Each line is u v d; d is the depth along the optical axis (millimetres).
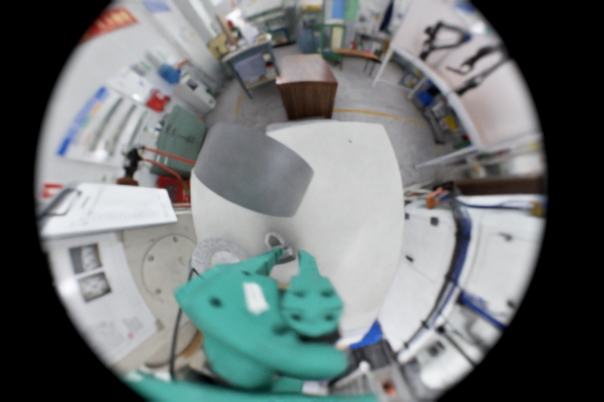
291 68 512
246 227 204
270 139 64
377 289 124
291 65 520
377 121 813
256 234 198
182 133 750
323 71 455
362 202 169
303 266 59
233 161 60
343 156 183
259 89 1161
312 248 178
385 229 151
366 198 168
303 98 659
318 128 196
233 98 1259
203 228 231
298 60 523
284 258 158
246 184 64
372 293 125
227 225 213
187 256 185
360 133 179
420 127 618
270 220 196
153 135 430
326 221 179
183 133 768
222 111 1259
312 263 62
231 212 213
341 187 179
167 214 156
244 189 64
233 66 491
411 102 641
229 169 59
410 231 385
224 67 1048
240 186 62
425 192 385
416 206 440
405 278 271
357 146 179
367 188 169
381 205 159
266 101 1088
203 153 62
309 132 198
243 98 1195
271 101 1072
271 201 74
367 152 174
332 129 190
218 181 59
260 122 1055
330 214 179
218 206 222
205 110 1276
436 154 517
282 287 163
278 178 73
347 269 158
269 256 72
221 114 1250
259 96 1130
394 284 354
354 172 177
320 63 474
